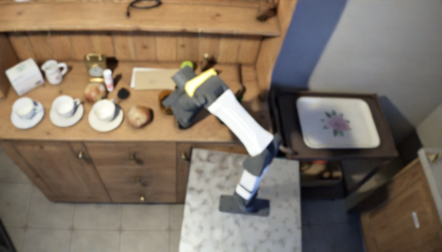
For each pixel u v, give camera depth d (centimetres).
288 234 125.0
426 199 146.3
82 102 139.6
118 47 146.7
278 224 126.7
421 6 138.4
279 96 173.2
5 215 191.4
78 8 116.8
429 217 143.0
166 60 156.3
